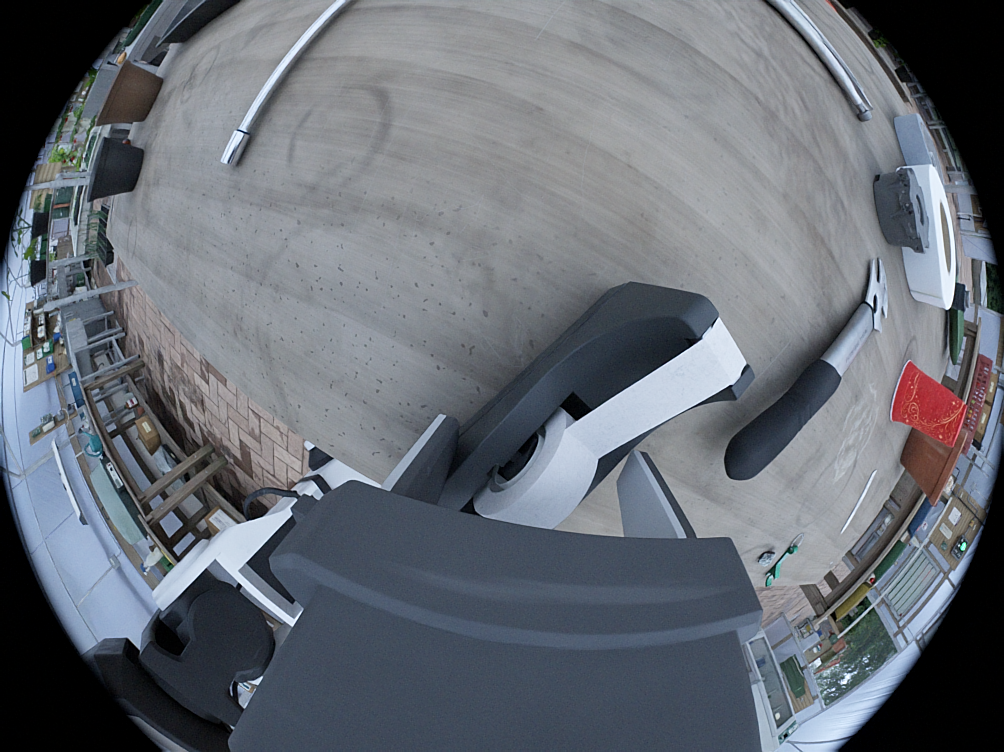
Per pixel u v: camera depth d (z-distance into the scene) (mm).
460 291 132
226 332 153
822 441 135
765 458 108
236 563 168
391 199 120
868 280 90
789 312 114
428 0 72
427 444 93
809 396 101
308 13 66
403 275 132
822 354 117
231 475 1445
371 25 79
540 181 113
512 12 76
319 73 92
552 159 109
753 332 121
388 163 114
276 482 1353
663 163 102
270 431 1219
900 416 97
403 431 159
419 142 110
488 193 117
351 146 111
